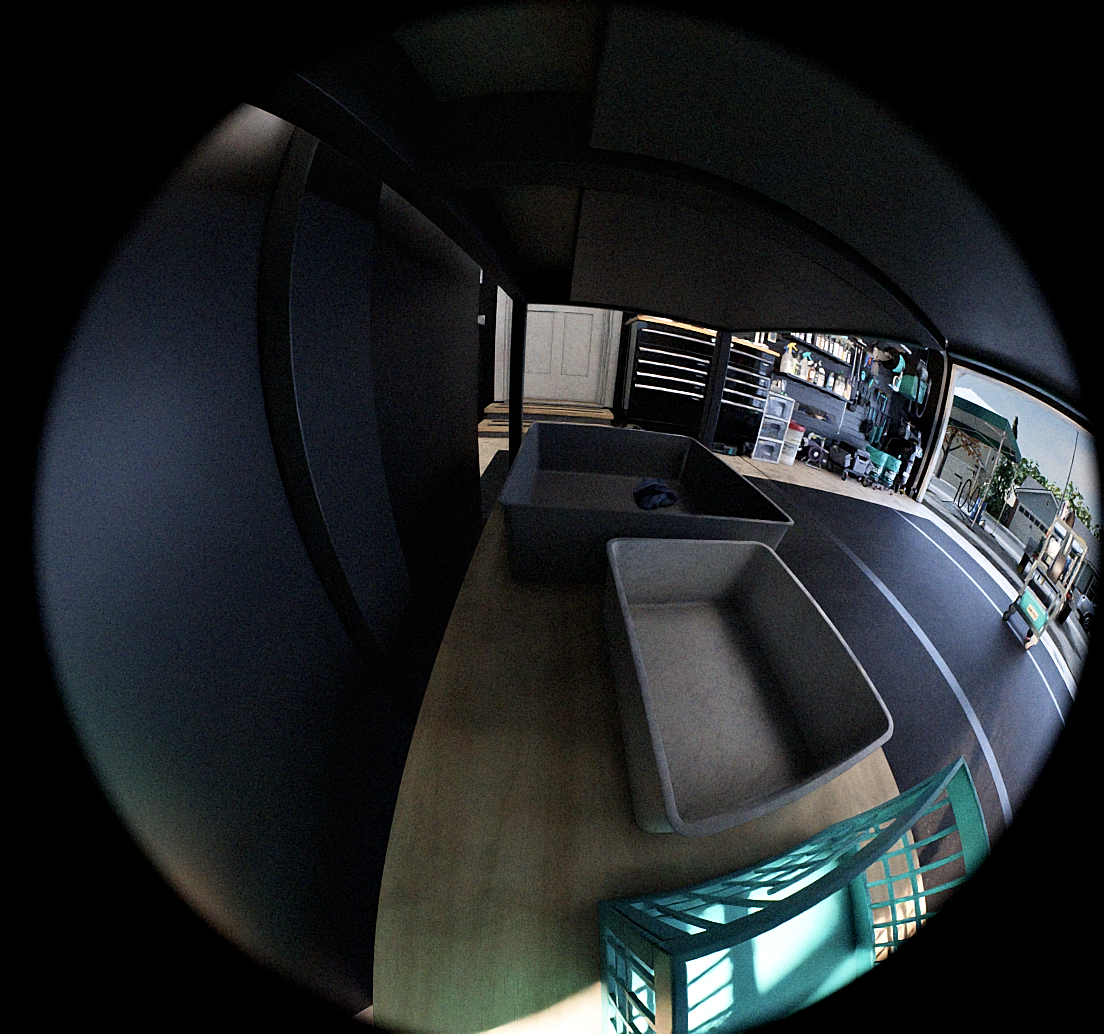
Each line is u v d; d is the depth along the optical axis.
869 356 1.859
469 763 0.259
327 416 0.204
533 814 0.217
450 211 0.174
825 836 0.123
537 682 0.363
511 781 0.248
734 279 0.308
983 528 2.329
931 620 0.645
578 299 0.664
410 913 0.093
